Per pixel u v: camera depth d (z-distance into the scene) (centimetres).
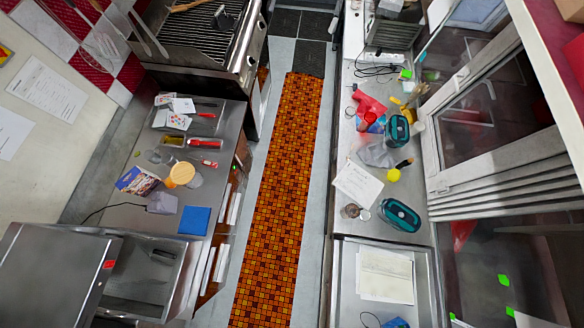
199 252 108.2
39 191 99.6
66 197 112.7
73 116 110.5
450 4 127.3
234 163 144.4
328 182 200.9
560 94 37.2
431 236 117.2
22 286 59.2
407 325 97.3
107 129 131.0
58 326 55.8
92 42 114.1
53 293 58.7
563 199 61.9
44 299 58.1
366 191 125.7
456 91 100.7
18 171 90.6
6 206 88.0
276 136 225.8
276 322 163.1
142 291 97.2
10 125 85.8
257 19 158.4
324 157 217.8
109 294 94.7
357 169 131.1
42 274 60.5
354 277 111.0
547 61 40.0
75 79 108.9
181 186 123.9
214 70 125.3
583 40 38.0
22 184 92.6
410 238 116.1
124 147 133.0
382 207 112.2
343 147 136.9
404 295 106.6
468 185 96.1
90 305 59.9
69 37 102.5
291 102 243.0
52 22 94.5
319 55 272.2
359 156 133.0
